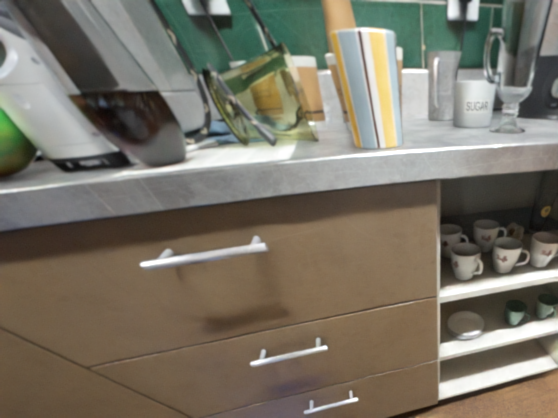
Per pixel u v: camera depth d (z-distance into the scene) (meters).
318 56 0.533
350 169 0.305
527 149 0.344
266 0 0.460
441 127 0.460
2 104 0.230
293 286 0.418
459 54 0.463
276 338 0.494
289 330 0.488
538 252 0.611
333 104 0.590
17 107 0.231
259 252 0.326
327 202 0.335
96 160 0.276
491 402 1.097
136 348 0.418
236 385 0.565
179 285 0.360
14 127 0.248
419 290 0.506
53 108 0.239
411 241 0.417
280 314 0.453
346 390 0.716
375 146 0.314
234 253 0.316
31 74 0.222
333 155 0.297
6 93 0.224
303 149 0.329
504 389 1.141
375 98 0.277
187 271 0.349
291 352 0.536
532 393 1.125
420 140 0.360
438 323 0.628
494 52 0.605
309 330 0.503
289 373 0.587
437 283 0.525
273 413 0.699
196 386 0.530
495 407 1.081
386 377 0.725
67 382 0.428
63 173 0.275
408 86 0.603
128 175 0.257
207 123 0.322
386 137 0.309
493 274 0.632
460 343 0.806
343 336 0.545
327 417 0.808
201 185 0.275
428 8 0.523
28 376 0.397
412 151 0.309
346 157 0.295
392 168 0.317
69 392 0.445
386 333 0.578
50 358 0.385
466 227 0.827
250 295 0.407
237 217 0.317
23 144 0.256
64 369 0.407
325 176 0.303
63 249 0.288
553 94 0.499
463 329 0.815
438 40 0.564
